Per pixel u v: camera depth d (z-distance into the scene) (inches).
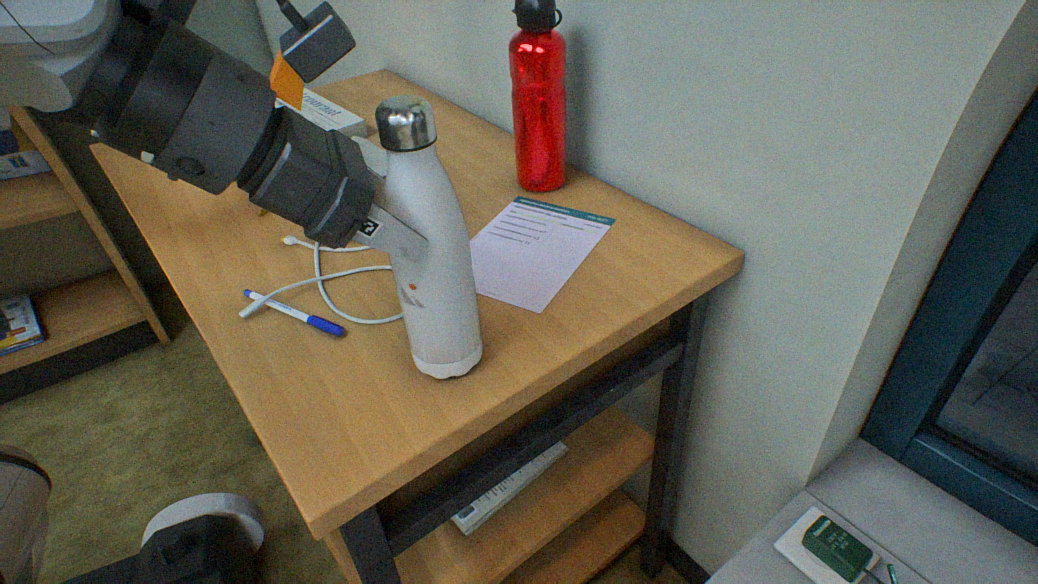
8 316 66.86
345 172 16.80
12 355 63.71
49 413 63.73
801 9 22.34
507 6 35.39
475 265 28.95
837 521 31.24
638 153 31.86
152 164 15.53
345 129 39.39
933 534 30.63
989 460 30.98
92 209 59.88
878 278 24.34
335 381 23.57
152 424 61.68
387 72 50.28
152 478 56.74
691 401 37.32
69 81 13.67
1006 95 21.42
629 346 33.14
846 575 28.32
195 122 14.72
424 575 33.70
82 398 65.02
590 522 44.95
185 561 41.43
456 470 27.59
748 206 27.77
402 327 25.79
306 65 15.65
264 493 54.77
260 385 23.63
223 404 63.19
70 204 59.05
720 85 26.29
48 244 70.06
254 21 72.05
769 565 29.66
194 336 71.61
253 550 47.83
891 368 31.57
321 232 16.65
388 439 21.29
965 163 22.71
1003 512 30.60
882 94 21.40
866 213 23.60
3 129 23.78
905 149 21.56
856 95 22.07
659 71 28.57
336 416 22.22
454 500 25.30
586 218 31.68
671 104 28.81
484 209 32.96
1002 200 24.75
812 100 23.40
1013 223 24.82
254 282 28.80
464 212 32.82
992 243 25.61
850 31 21.38
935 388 30.17
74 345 65.25
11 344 63.57
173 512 44.95
